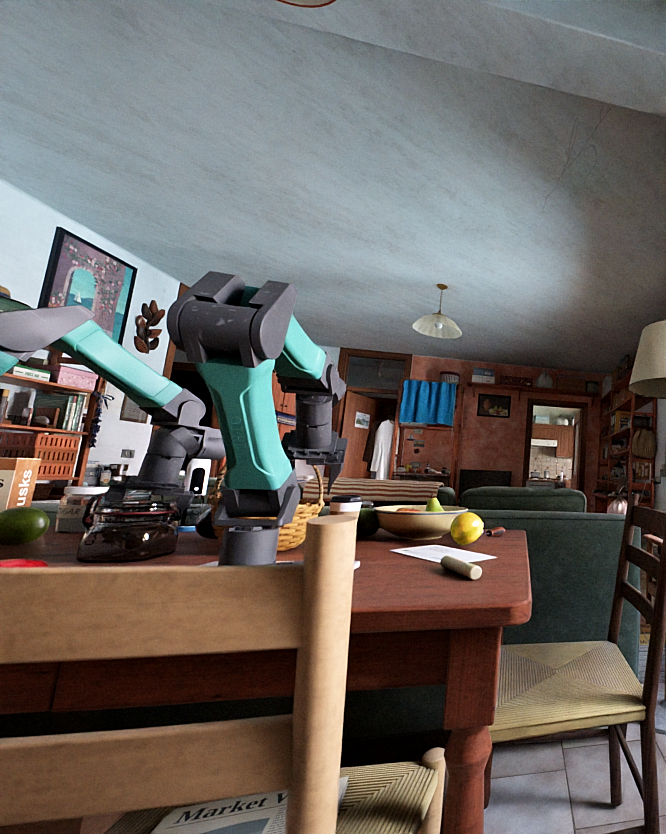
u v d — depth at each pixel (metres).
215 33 1.718
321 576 0.305
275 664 0.531
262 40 1.739
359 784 0.605
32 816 0.267
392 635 0.566
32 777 0.269
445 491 1.539
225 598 0.294
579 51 1.478
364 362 6.818
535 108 2.011
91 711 1.077
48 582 0.272
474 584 0.633
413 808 0.574
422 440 6.138
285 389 0.738
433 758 0.657
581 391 6.528
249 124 2.168
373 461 5.415
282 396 5.313
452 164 2.394
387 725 1.228
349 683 0.547
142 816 0.539
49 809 0.269
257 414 0.546
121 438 3.586
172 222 3.072
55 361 3.001
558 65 1.531
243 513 0.600
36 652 0.267
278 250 3.411
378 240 3.209
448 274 3.713
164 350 3.949
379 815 0.551
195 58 1.826
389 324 5.023
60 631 0.271
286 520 0.614
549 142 2.212
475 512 1.397
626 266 3.460
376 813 0.555
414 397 5.829
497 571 0.726
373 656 0.557
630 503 1.249
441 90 1.935
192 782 0.287
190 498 0.853
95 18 1.677
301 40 1.733
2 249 2.701
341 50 1.768
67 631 0.271
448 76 1.866
